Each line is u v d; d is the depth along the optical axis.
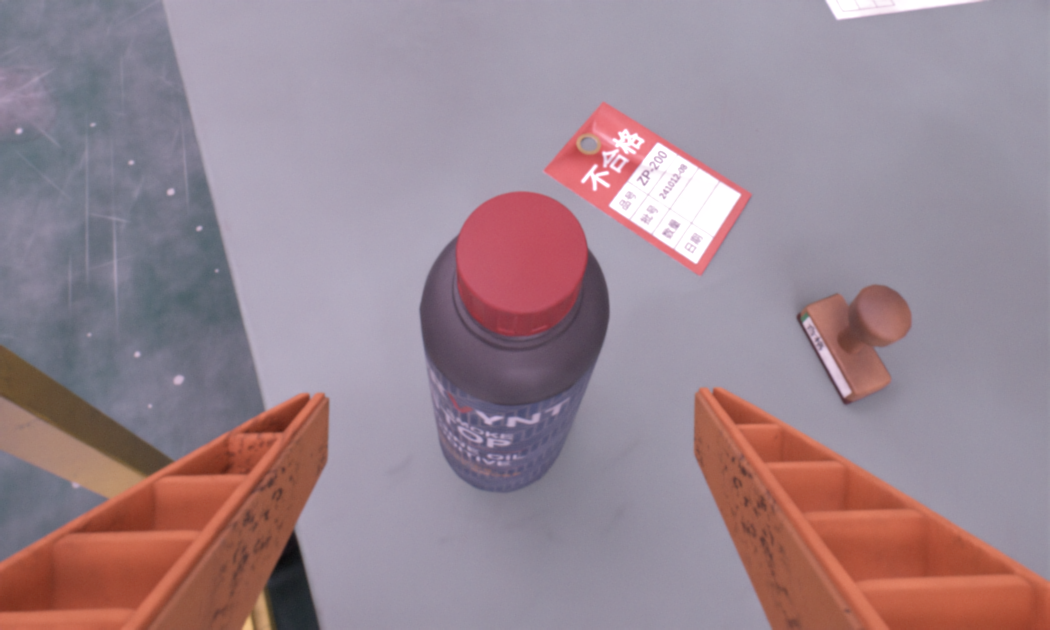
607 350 0.363
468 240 0.194
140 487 0.107
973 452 0.355
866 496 0.114
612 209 0.406
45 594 0.092
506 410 0.214
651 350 0.365
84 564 0.093
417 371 0.346
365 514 0.311
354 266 0.372
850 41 0.504
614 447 0.337
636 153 0.429
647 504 0.325
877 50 0.502
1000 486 0.347
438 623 0.292
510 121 0.434
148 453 0.627
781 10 0.513
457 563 0.305
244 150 0.402
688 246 0.399
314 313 0.356
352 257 0.375
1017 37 0.526
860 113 0.468
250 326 0.350
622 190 0.414
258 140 0.407
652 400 0.351
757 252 0.403
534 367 0.204
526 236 0.197
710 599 0.308
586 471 0.330
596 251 0.392
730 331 0.376
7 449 0.471
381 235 0.383
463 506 0.317
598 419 0.344
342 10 0.467
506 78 0.451
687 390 0.356
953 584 0.087
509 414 0.217
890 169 0.446
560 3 0.493
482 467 0.280
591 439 0.338
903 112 0.473
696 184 0.422
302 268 0.368
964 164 0.455
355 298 0.363
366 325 0.356
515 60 0.460
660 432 0.343
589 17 0.488
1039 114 0.486
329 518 0.308
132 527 0.105
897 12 0.526
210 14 0.453
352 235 0.381
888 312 0.326
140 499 0.107
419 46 0.458
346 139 0.414
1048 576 0.328
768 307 0.385
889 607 0.086
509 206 0.202
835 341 0.362
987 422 0.364
